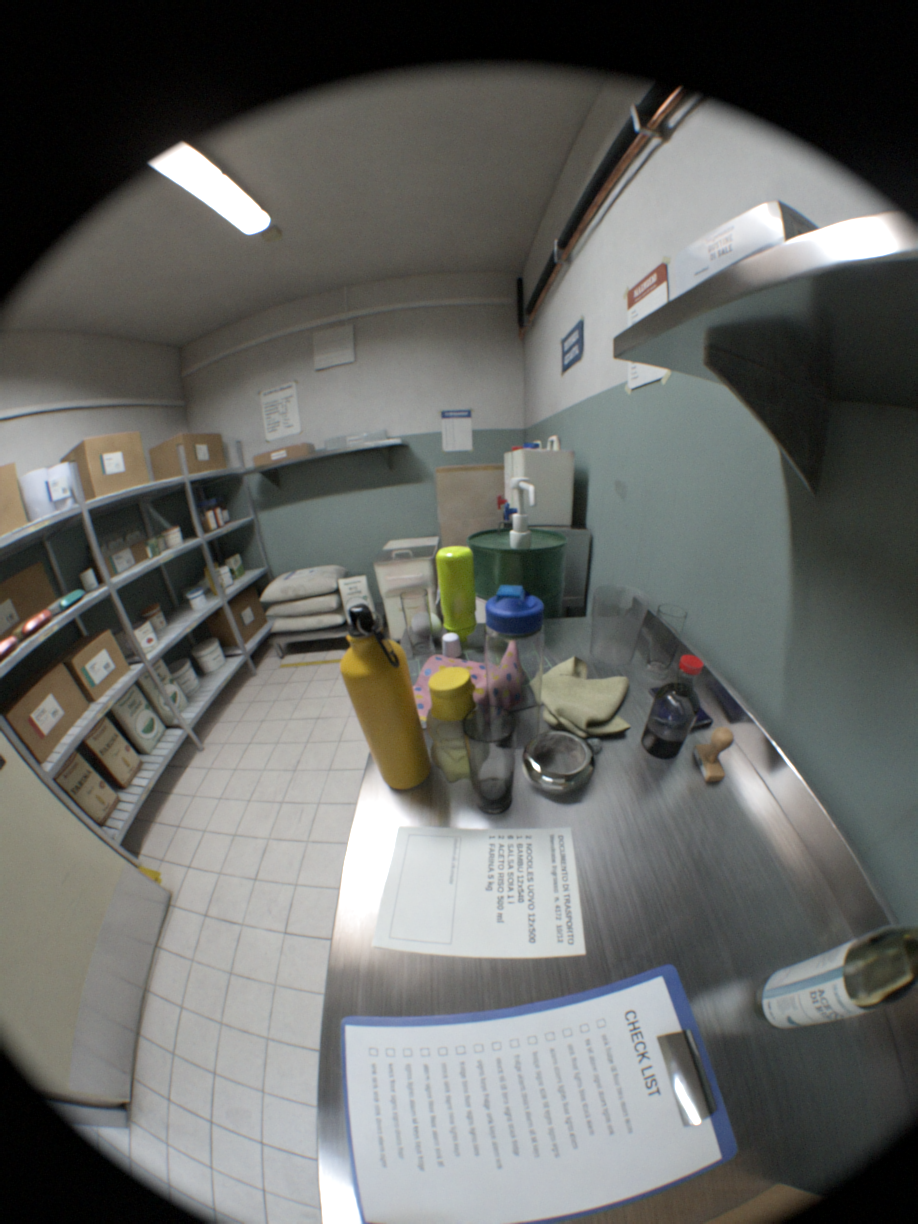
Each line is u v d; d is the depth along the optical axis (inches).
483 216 28.57
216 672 75.18
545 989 9.03
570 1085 5.91
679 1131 3.63
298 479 81.06
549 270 32.03
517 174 16.49
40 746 23.16
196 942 29.62
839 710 11.52
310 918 36.81
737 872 11.74
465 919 11.33
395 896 12.03
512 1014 8.24
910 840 6.67
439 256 42.54
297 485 82.06
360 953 9.98
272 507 84.45
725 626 20.31
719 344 7.12
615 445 32.30
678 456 21.89
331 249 31.85
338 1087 5.50
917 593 6.86
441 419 76.86
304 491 83.51
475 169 15.20
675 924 10.45
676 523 24.35
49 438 20.49
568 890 12.19
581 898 11.92
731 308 4.58
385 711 13.49
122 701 44.47
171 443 49.45
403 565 78.10
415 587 81.96
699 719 19.44
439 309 57.42
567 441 48.34
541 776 15.81
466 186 19.47
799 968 6.04
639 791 16.12
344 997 8.44
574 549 44.47
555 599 36.42
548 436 59.14
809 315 3.26
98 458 29.26
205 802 50.90
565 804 15.82
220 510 71.04
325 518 89.40
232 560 82.45
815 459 9.73
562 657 26.74
